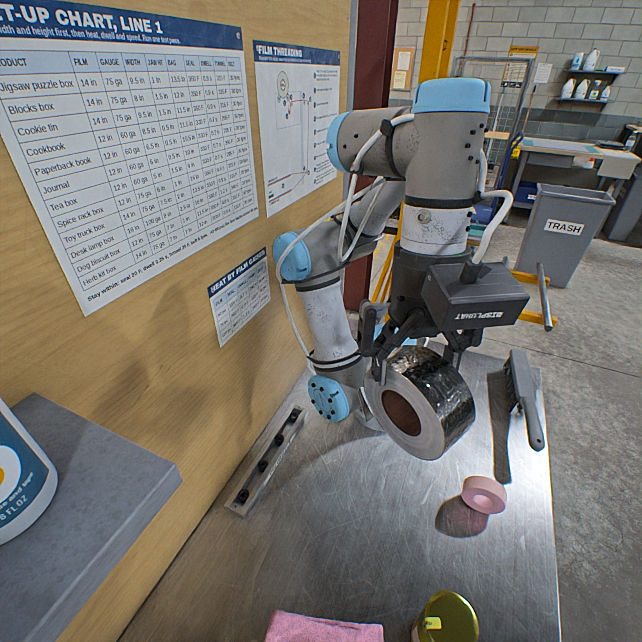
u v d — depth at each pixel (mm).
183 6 304
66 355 289
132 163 300
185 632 451
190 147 355
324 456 671
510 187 4440
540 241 2767
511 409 756
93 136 264
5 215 225
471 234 3333
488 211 3894
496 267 280
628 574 1221
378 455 675
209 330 465
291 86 494
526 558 530
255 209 491
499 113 6270
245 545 541
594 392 1952
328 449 684
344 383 566
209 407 510
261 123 453
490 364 890
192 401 469
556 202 2566
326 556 531
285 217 577
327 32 547
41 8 211
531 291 2852
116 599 420
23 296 248
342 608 478
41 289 258
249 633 453
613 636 1077
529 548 542
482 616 471
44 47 219
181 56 316
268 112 460
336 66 604
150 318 365
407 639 451
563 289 2890
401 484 628
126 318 337
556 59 5553
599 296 2811
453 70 3616
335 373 560
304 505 594
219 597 485
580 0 5067
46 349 273
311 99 555
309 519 576
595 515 1396
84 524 192
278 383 726
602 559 1263
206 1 325
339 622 440
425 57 958
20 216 233
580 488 1491
